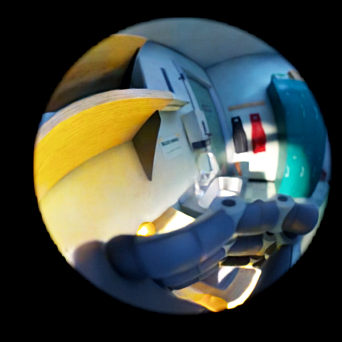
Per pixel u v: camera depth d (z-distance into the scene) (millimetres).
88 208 161
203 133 486
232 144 1447
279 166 794
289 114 290
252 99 782
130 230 280
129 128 172
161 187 420
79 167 151
